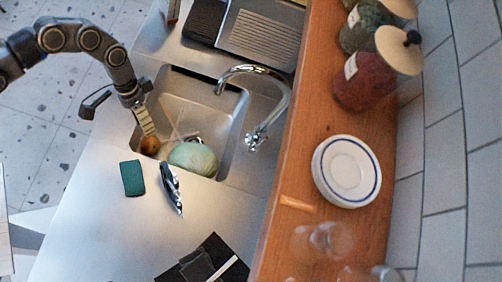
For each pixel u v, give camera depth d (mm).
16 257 1667
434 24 429
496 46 296
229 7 860
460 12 369
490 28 309
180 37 1063
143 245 855
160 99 1196
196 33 1051
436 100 397
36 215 1739
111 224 867
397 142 471
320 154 423
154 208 886
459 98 349
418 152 413
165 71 1073
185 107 1197
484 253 258
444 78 387
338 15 545
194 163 949
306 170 447
